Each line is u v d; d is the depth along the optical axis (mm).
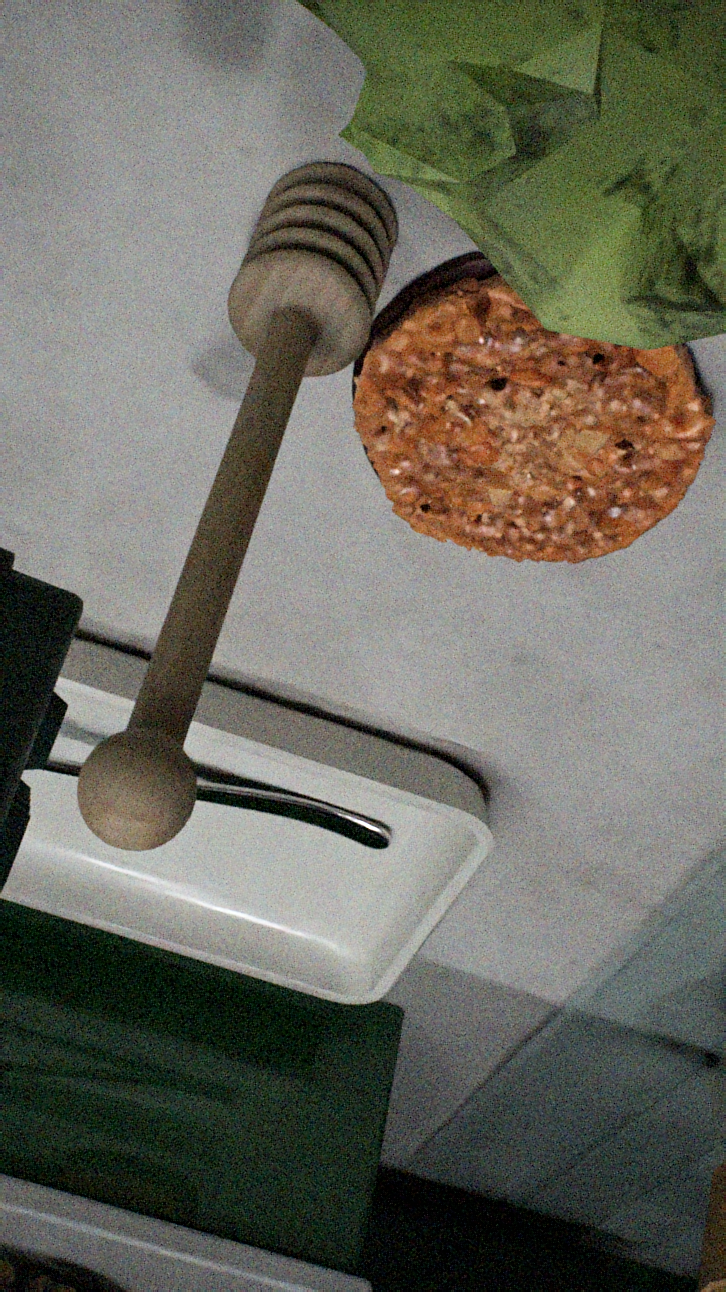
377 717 296
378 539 256
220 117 198
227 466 167
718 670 266
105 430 248
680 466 220
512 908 344
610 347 204
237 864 345
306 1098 370
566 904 339
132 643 292
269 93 194
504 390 216
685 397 209
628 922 340
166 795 136
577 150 131
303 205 192
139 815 135
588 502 229
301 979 359
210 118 198
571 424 218
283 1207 352
